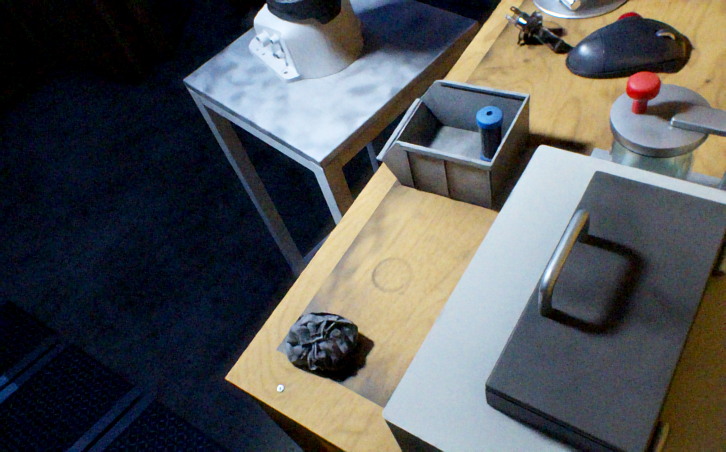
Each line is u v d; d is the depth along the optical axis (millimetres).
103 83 2752
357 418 543
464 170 616
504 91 645
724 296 374
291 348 576
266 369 594
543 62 768
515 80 760
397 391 386
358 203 697
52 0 2457
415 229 655
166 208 2154
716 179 599
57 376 1790
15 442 1639
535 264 418
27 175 2463
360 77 982
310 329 566
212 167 2230
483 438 356
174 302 1888
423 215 664
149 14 2588
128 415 1659
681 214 380
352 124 918
